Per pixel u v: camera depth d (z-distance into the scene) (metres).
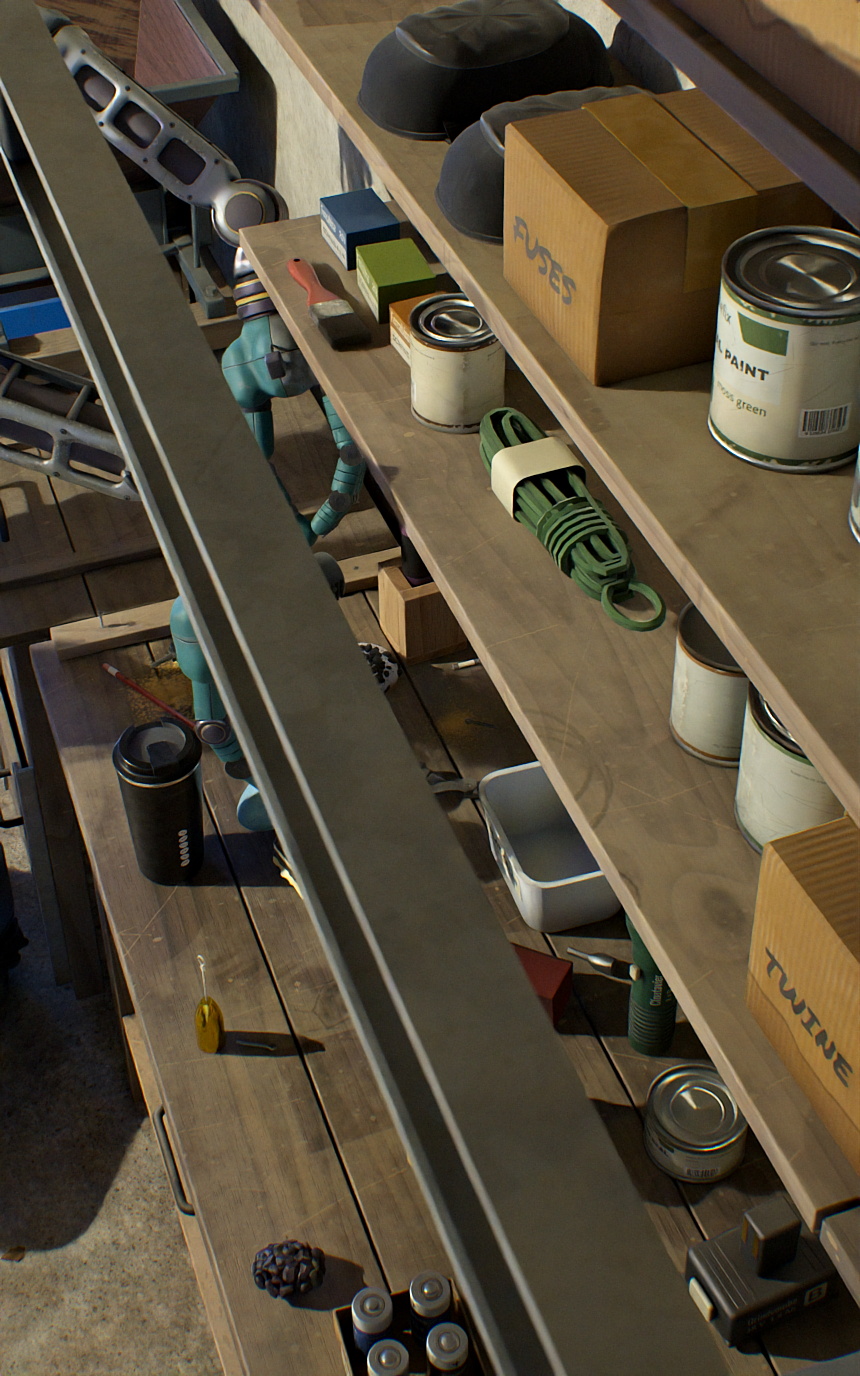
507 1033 0.385
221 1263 1.684
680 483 1.183
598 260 1.218
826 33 0.865
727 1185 1.732
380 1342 1.554
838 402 1.159
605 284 1.222
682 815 1.403
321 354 1.908
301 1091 1.823
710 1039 1.253
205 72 2.912
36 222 0.745
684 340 1.268
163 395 0.566
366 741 0.452
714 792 1.421
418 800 0.437
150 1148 2.714
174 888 2.028
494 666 1.539
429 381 1.769
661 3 1.009
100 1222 2.624
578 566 1.596
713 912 1.330
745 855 1.371
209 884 2.031
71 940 2.844
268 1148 1.775
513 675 1.528
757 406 1.169
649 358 1.266
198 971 1.940
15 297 3.814
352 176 2.571
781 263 1.173
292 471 2.747
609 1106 1.801
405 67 1.553
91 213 0.652
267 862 2.053
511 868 1.957
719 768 1.440
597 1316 0.336
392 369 1.883
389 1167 1.755
